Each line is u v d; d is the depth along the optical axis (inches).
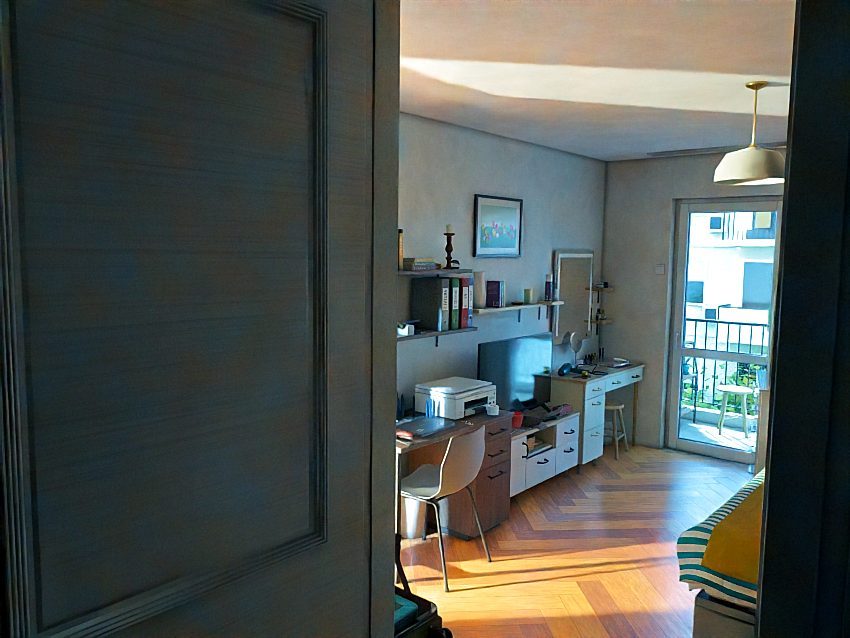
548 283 215.02
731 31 99.82
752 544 105.46
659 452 237.16
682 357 237.38
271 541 52.47
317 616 56.92
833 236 35.66
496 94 142.51
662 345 237.63
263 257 49.85
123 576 43.45
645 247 239.23
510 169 199.58
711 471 217.37
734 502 123.43
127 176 41.71
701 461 227.62
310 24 51.50
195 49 44.51
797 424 37.37
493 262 196.48
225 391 48.22
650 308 239.53
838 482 36.75
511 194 200.97
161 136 43.18
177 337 45.07
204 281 46.29
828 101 35.40
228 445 48.76
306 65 51.59
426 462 168.38
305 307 53.24
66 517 40.44
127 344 42.50
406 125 163.99
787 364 37.49
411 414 165.27
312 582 56.20
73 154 39.21
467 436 140.62
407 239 167.34
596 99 145.85
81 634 41.25
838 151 35.26
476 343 193.03
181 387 45.57
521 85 134.41
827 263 35.92
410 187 166.75
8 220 36.64
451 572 146.97
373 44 58.93
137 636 44.65
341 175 55.27
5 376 36.90
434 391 163.48
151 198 42.98
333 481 57.16
